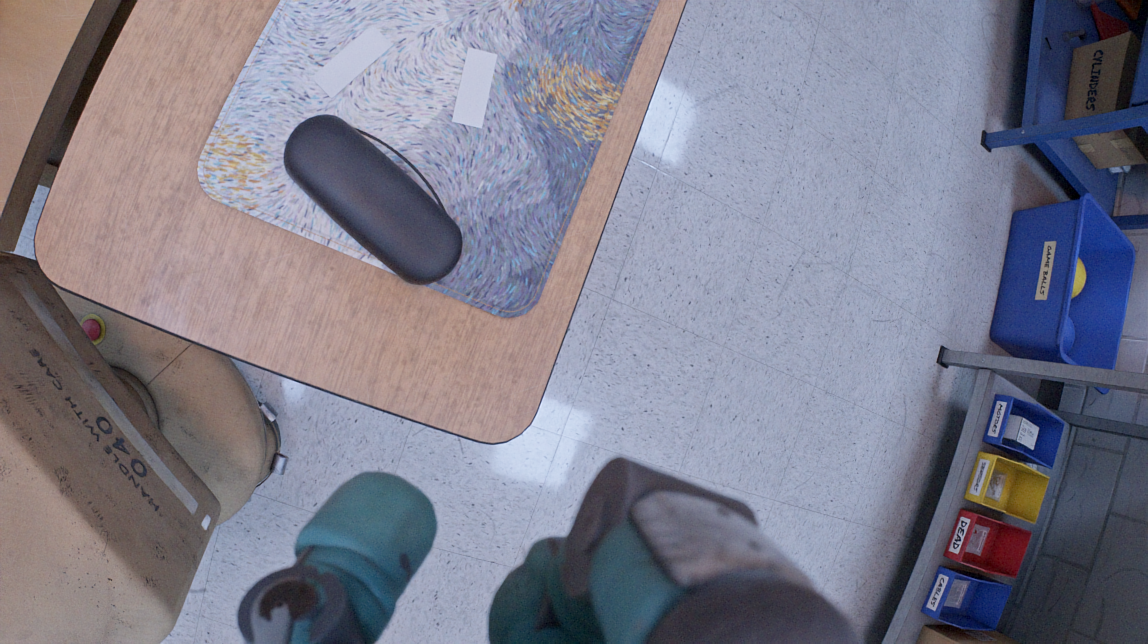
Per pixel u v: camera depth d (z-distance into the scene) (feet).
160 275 1.450
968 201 5.891
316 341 1.601
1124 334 5.742
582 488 4.608
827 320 5.268
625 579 0.247
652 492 0.298
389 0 1.584
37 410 1.286
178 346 2.892
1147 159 5.342
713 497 0.316
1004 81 6.119
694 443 4.895
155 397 2.862
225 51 1.457
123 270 1.414
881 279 5.469
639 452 4.741
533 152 1.751
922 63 5.582
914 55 5.538
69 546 1.169
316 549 0.416
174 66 1.413
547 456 4.502
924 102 5.599
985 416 5.236
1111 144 5.391
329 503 0.451
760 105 4.915
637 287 4.646
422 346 1.695
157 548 1.430
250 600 0.367
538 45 1.733
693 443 4.892
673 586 0.221
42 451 1.200
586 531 0.319
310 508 3.976
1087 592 5.232
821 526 5.424
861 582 5.691
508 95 1.716
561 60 1.759
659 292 4.707
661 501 0.277
